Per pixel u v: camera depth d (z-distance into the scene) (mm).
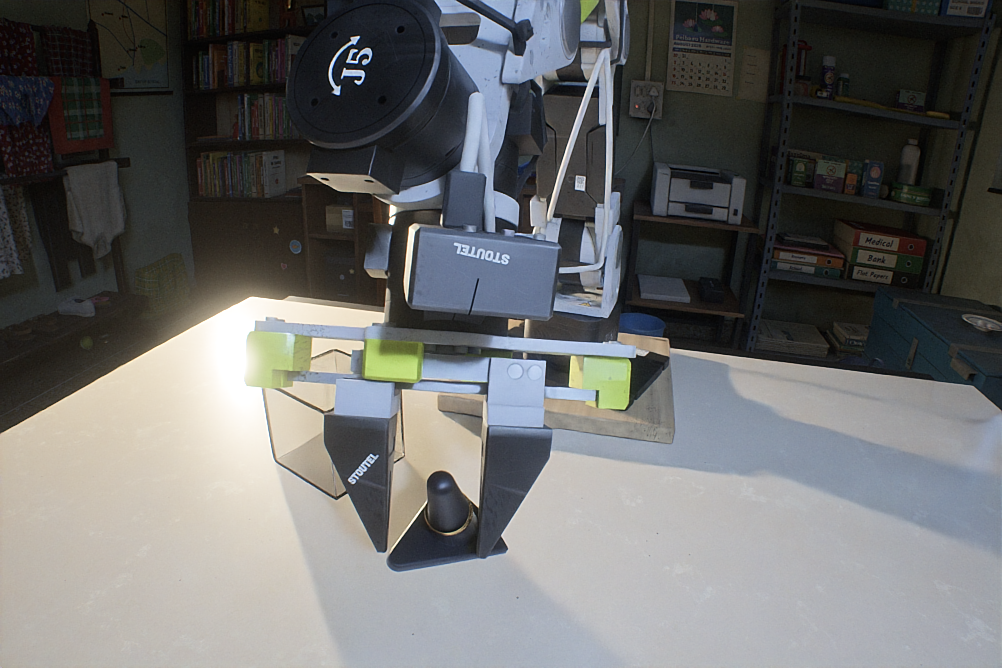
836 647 275
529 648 287
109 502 368
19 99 1642
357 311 774
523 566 349
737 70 2291
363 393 224
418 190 207
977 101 1896
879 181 2021
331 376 241
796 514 393
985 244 1826
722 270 2634
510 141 241
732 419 531
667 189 2169
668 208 2191
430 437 489
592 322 532
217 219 2823
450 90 174
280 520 375
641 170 2558
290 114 173
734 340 2287
